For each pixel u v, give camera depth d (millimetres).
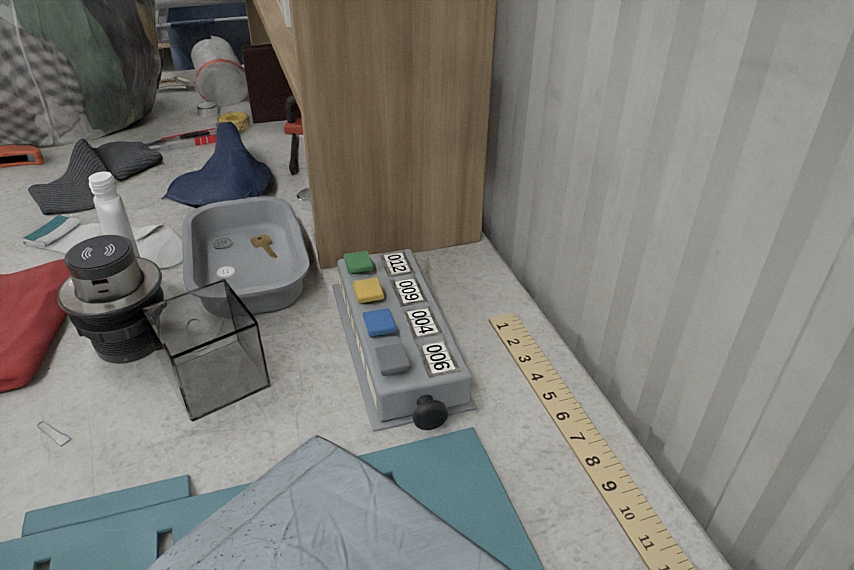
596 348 617
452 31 612
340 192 676
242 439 526
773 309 406
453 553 430
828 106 329
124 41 947
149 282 582
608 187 569
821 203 357
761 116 388
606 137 545
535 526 463
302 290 694
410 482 481
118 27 936
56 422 538
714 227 444
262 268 720
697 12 419
